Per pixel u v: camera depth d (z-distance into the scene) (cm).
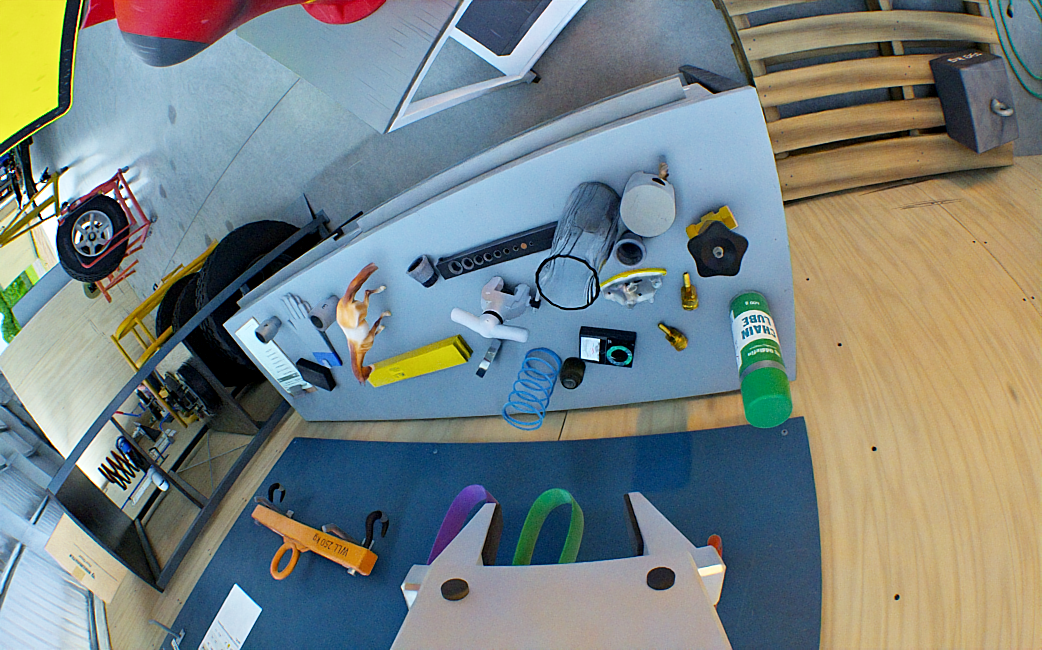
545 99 122.8
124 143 208.0
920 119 60.4
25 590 80.5
